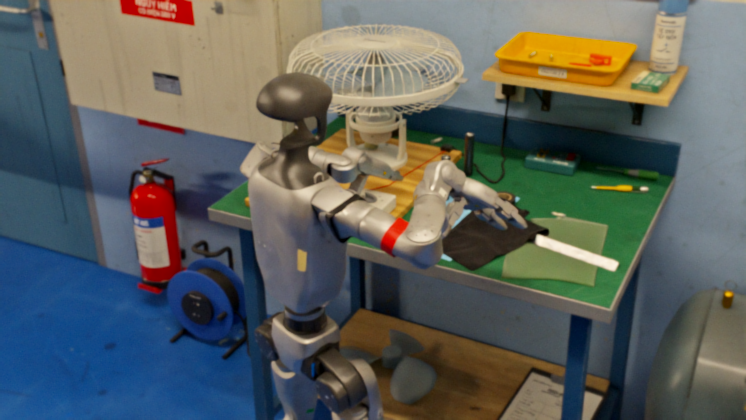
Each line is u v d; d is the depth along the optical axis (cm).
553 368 266.7
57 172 345.3
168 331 316.8
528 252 198.1
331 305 308.9
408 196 218.9
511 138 247.5
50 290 341.7
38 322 323.4
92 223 348.3
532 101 242.0
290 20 245.8
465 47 244.3
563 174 233.2
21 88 333.5
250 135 259.9
